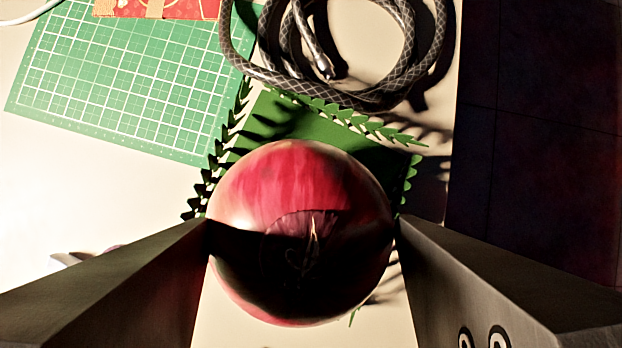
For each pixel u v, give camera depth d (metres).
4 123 0.401
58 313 0.051
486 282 0.065
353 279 0.122
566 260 1.206
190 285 0.107
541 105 1.255
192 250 0.111
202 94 0.416
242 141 0.416
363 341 0.403
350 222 0.120
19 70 0.405
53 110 0.404
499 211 1.207
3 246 0.387
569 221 1.220
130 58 0.415
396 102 0.400
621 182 1.249
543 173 1.231
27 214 0.393
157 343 0.080
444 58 0.442
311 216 0.115
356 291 0.126
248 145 0.416
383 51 0.437
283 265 0.113
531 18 1.288
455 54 0.443
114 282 0.065
